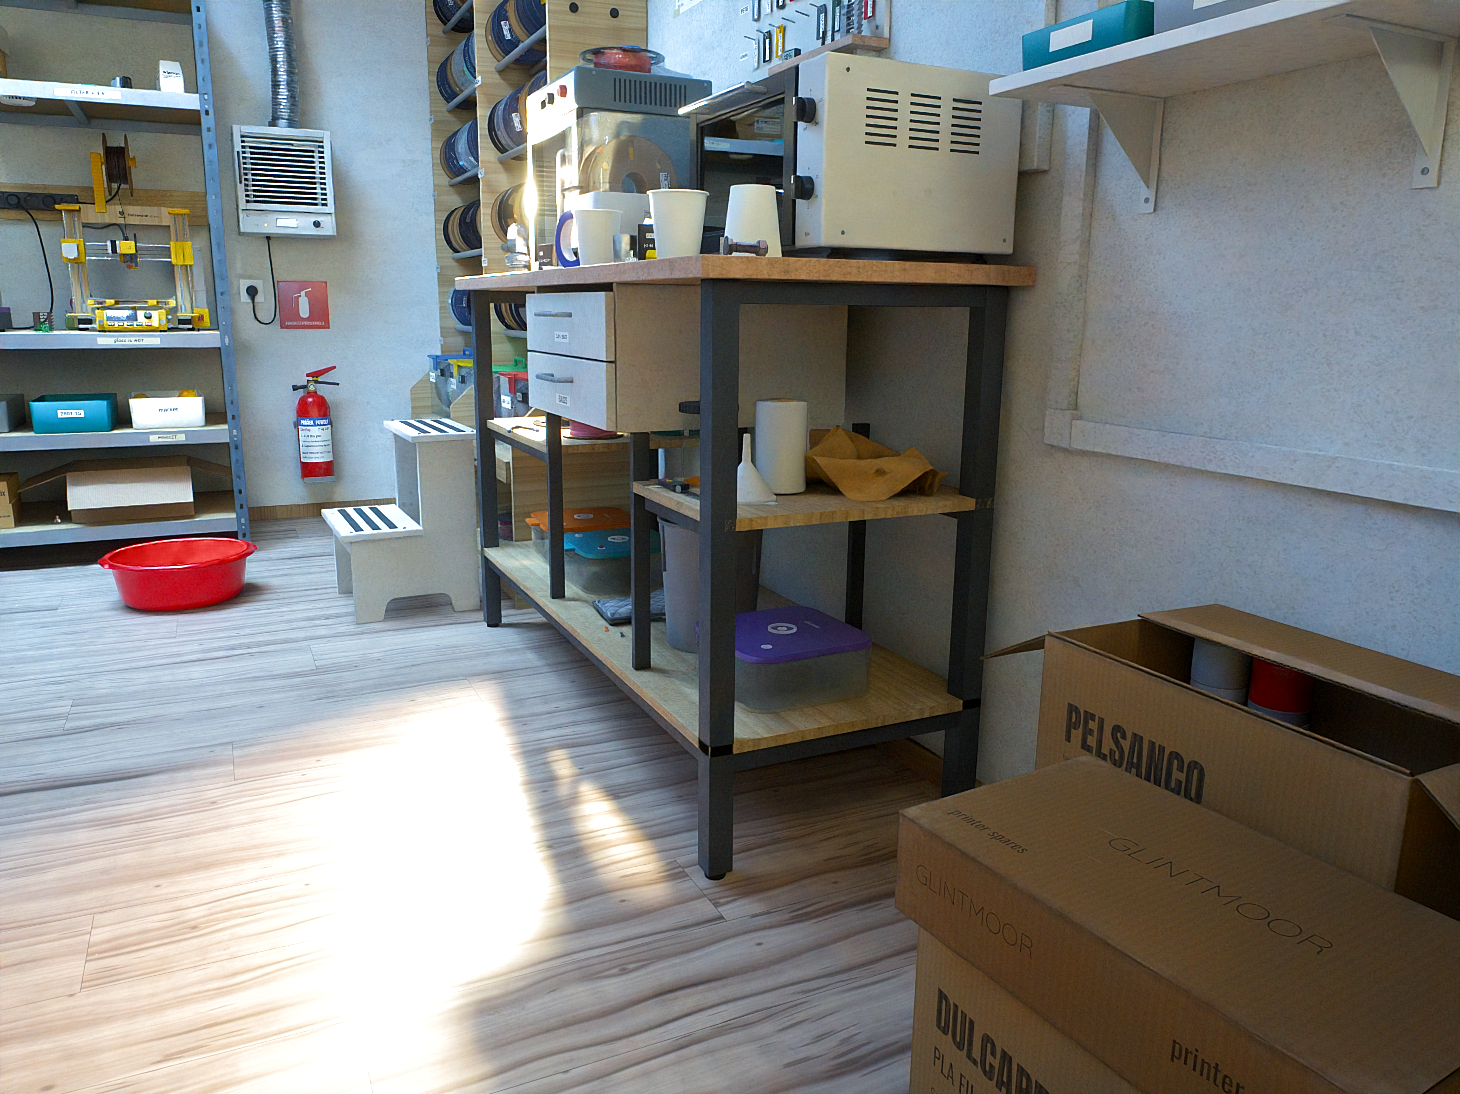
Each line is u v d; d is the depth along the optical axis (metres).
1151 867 0.874
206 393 3.987
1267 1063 0.668
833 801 1.835
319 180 3.776
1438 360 1.065
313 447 4.054
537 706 2.255
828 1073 1.179
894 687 1.766
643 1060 1.197
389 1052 1.204
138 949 1.388
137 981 1.323
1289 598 1.240
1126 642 1.255
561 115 2.391
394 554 2.831
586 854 1.648
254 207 3.701
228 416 3.484
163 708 2.217
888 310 1.922
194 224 3.830
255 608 2.954
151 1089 1.140
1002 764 1.741
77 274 3.492
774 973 1.357
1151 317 1.387
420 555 2.864
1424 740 1.091
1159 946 0.764
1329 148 1.148
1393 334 1.104
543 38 3.065
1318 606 1.208
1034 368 1.594
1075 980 0.803
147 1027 1.238
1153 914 0.805
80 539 3.369
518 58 3.344
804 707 1.673
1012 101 1.493
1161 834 0.932
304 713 2.201
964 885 0.902
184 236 3.564
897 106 1.415
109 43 3.636
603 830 1.724
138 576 2.852
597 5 2.732
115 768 1.928
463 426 2.984
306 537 3.859
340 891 1.534
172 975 1.336
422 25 4.056
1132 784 1.028
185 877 1.565
